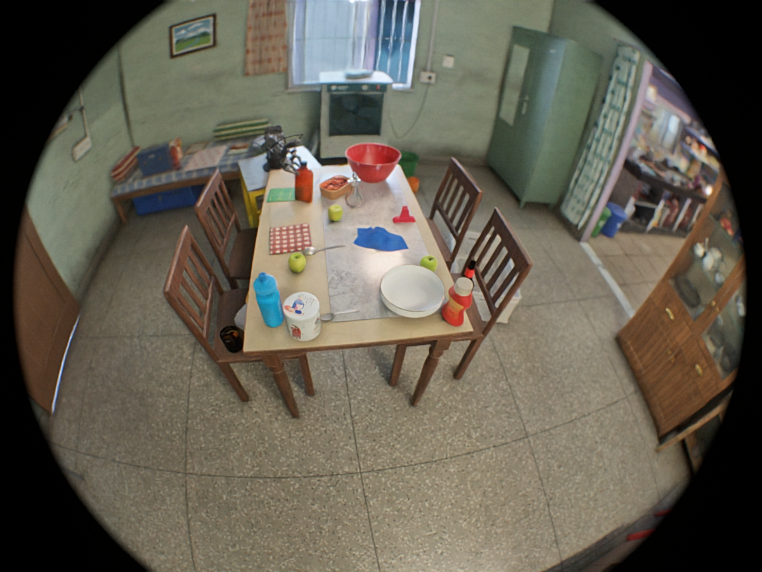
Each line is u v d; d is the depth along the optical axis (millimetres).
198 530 1069
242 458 1392
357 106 2569
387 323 1102
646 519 1068
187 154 2642
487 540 1171
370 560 1102
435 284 1183
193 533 1049
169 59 2021
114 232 2448
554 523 1195
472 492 1359
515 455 1493
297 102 2802
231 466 1352
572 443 1521
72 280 1758
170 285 979
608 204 2848
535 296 2286
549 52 1974
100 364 1576
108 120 1973
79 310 1805
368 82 2299
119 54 1695
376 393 1719
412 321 1114
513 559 1078
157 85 2190
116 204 2376
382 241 1344
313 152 2795
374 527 1226
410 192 1669
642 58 1343
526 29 2122
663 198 2779
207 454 1369
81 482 998
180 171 2407
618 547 924
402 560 1108
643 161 2753
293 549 1104
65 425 1203
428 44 2492
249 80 2496
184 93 2379
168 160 2322
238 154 2590
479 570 1053
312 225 1425
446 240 2627
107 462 1163
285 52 2312
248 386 1671
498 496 1338
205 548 1008
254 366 1759
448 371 1837
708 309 1136
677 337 1401
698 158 2872
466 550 1139
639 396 1709
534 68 2264
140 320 1863
